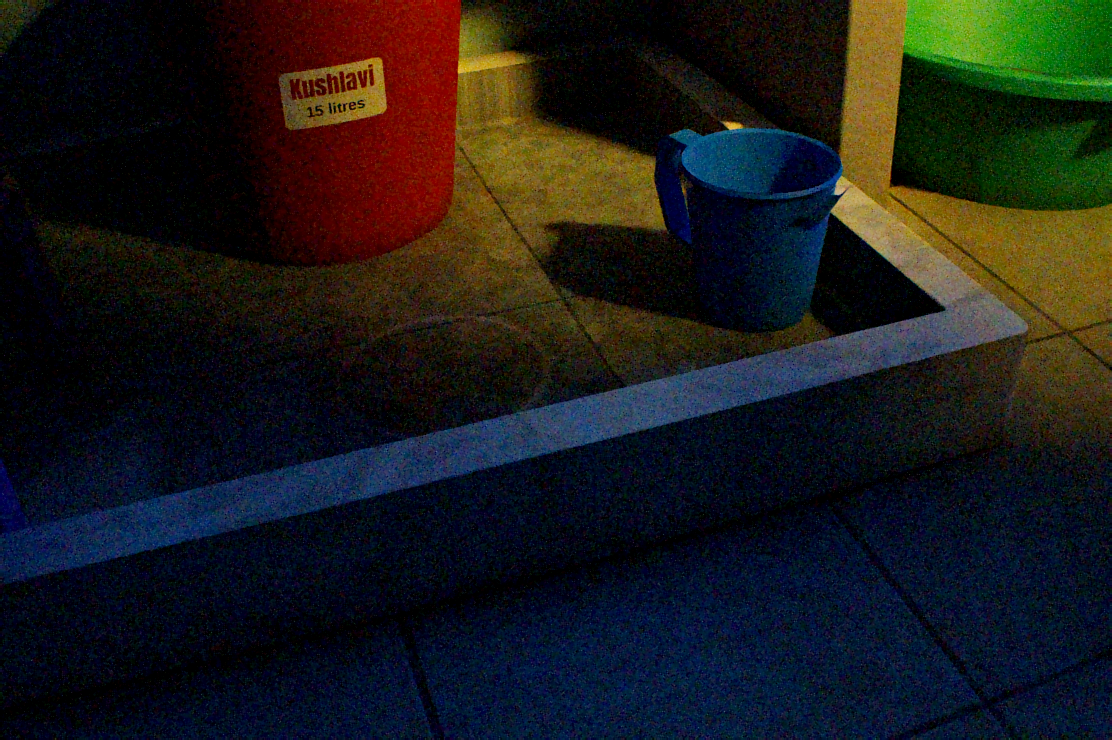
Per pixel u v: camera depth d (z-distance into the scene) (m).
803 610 0.691
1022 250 1.051
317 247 0.990
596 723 0.627
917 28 1.354
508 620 0.695
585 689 0.648
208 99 0.909
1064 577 0.699
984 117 1.050
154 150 1.142
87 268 1.025
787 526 0.754
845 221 0.892
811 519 0.759
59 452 0.794
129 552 0.608
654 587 0.714
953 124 1.077
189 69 0.898
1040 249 1.052
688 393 0.710
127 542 0.614
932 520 0.751
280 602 0.661
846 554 0.729
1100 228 1.084
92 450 0.793
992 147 1.072
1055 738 0.597
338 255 0.999
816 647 0.666
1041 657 0.646
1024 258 1.038
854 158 1.002
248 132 0.916
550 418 0.695
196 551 0.621
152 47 1.127
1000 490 0.772
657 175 0.937
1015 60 1.362
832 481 0.765
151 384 0.861
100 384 0.864
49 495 0.753
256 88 0.886
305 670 0.666
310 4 0.843
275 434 0.802
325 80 0.887
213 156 0.955
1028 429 0.827
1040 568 0.707
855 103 0.971
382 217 0.992
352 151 0.937
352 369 0.866
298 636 0.680
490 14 1.233
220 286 0.983
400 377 0.855
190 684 0.658
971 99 1.042
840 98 0.969
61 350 0.859
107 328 0.934
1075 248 1.052
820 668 0.652
